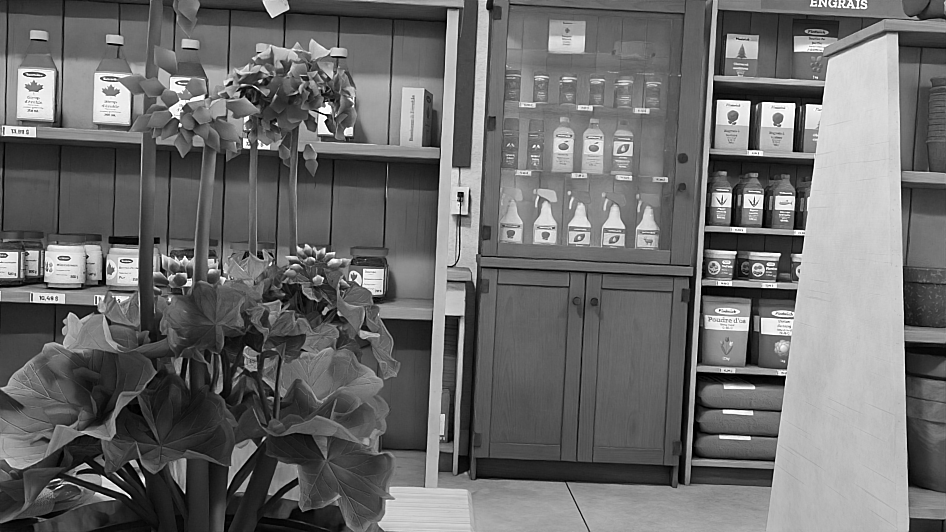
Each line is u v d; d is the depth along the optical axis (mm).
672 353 3900
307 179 2128
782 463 2497
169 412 325
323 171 2128
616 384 3904
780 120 3974
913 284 2033
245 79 622
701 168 3960
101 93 1984
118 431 315
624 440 3915
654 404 3913
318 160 2127
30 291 1877
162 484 354
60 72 2100
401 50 2123
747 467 4010
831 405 2208
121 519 411
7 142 2103
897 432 1903
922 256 2183
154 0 338
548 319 3884
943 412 1975
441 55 2127
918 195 2176
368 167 2131
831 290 2237
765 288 4329
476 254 4230
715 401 4015
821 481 2245
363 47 2120
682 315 3895
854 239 2126
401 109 2018
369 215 2136
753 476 4039
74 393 328
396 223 2139
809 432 2328
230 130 316
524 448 3896
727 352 4008
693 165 3872
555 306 3882
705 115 3939
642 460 3915
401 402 2156
